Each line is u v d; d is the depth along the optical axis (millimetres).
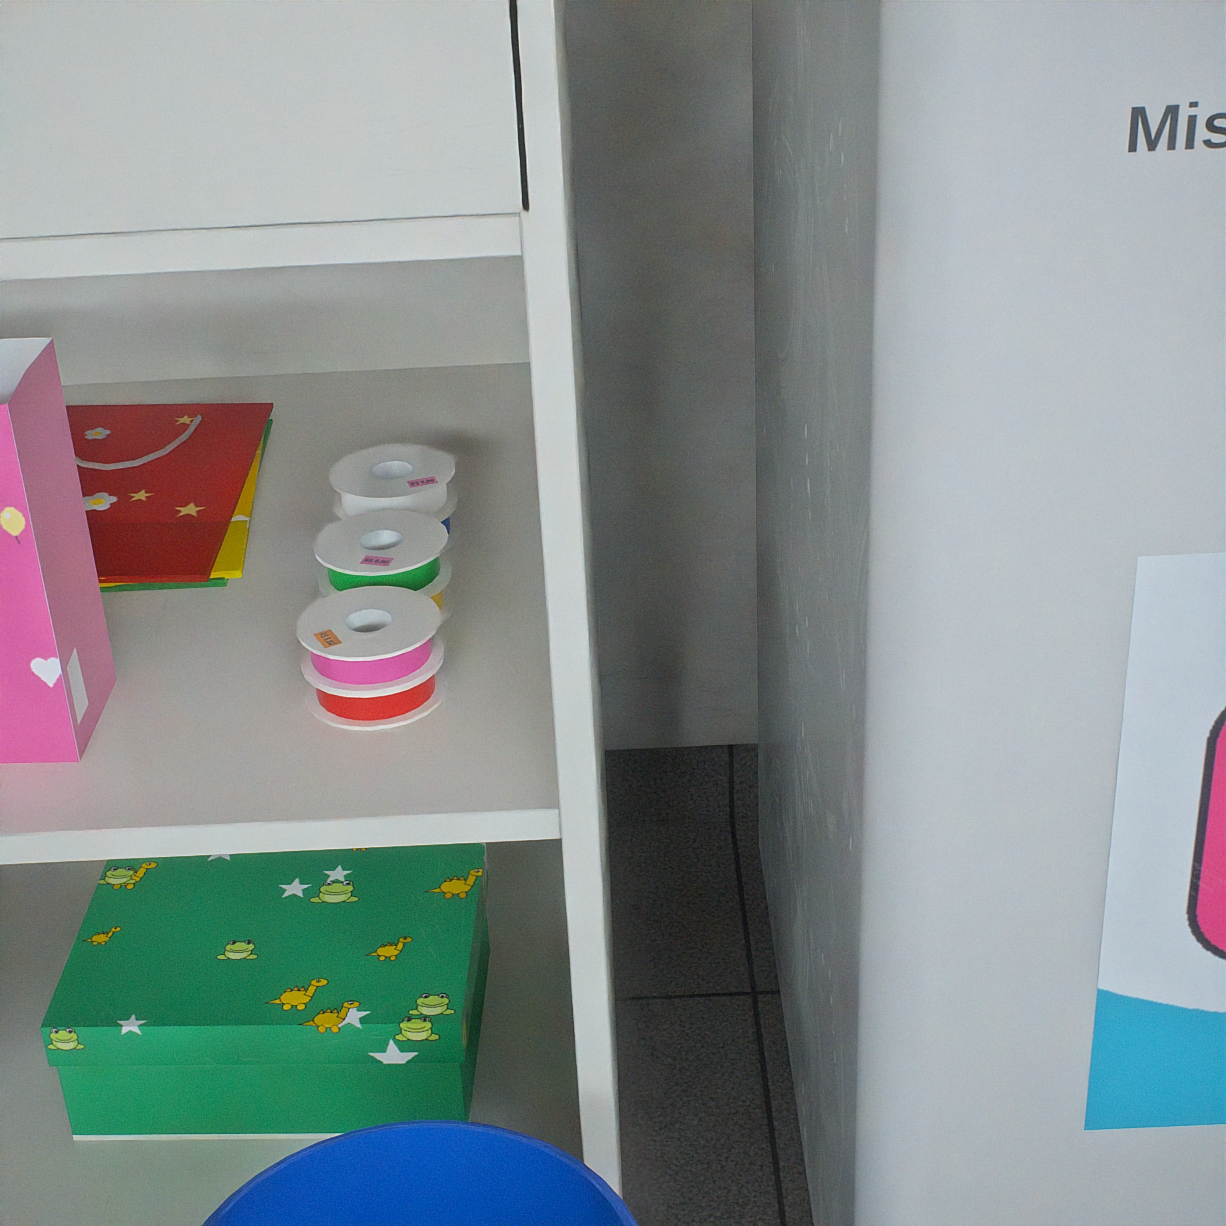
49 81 823
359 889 1317
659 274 1478
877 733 864
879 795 877
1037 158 727
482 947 1350
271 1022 1210
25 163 839
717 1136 1391
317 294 1461
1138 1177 969
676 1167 1368
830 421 951
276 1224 1020
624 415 1532
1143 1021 921
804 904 1215
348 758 1052
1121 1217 982
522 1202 1037
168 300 1462
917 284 756
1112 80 714
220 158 839
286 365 1488
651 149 1433
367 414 1421
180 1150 1252
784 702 1289
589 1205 1002
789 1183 1351
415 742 1062
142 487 1306
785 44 1078
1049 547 804
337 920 1291
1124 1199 976
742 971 1538
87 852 1013
